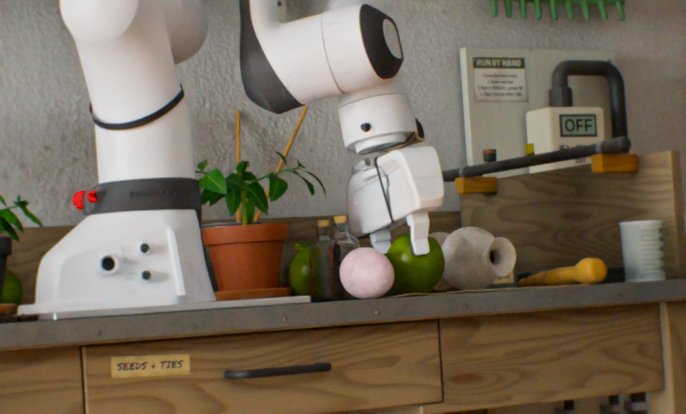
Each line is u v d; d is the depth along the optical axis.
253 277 2.171
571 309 2.085
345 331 1.928
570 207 2.389
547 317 2.066
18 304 2.222
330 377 1.915
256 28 1.970
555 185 2.418
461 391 1.999
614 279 2.229
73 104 2.380
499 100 2.706
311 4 2.579
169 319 1.778
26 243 2.295
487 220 2.570
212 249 2.189
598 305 2.053
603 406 2.752
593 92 2.799
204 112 2.477
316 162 2.563
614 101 2.774
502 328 2.033
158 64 1.896
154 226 1.889
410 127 2.030
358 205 2.092
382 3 2.054
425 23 2.676
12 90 2.338
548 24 2.794
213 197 2.240
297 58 1.945
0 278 2.060
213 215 2.474
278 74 1.953
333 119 2.583
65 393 1.763
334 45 1.935
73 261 1.869
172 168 1.913
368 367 1.939
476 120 2.682
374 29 1.937
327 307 1.870
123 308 1.794
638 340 2.131
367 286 1.960
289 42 1.951
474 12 2.724
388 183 2.014
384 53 1.943
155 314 1.771
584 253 2.365
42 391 1.751
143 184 1.896
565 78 2.721
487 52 2.701
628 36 2.871
